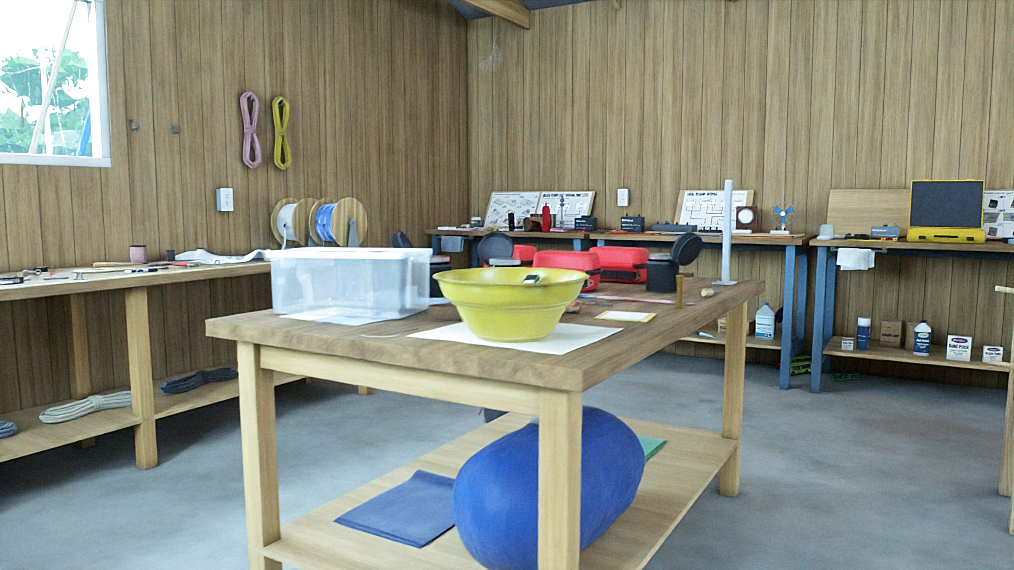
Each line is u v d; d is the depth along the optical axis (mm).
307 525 1874
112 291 3279
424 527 1852
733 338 2524
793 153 4510
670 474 2233
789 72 4472
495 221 5523
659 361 4815
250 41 3868
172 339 3567
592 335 1488
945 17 4004
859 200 4276
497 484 1557
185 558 2121
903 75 4146
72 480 2709
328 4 4351
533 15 5356
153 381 3383
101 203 3209
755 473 2808
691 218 4754
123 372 3349
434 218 5438
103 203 3217
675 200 4938
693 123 4820
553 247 5465
